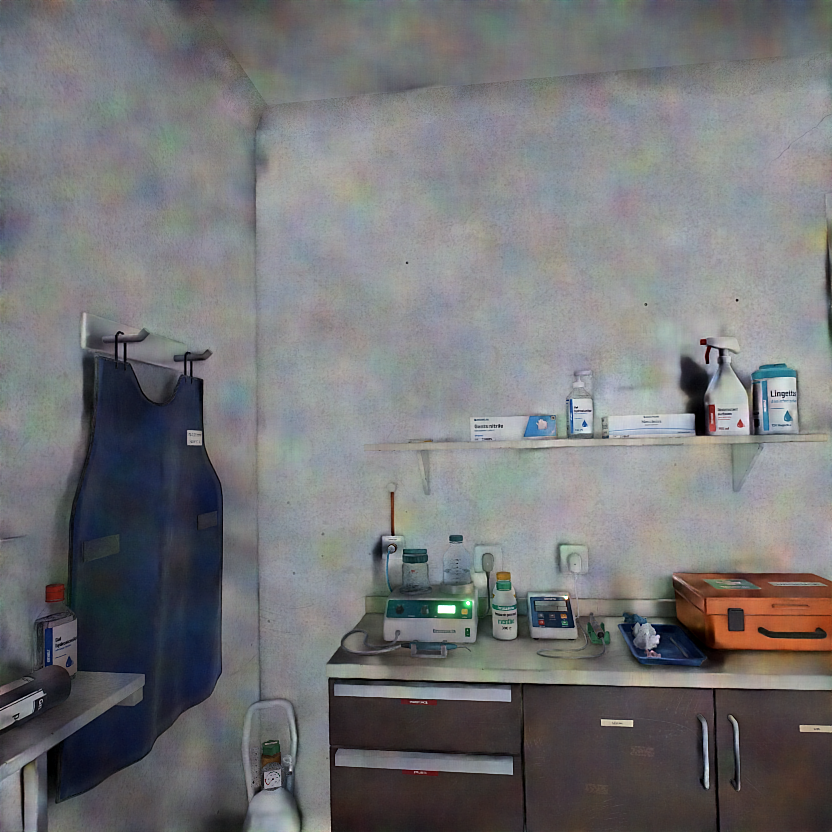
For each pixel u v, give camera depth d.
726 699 1.308
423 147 1.902
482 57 1.692
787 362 1.729
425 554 1.670
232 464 1.746
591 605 1.756
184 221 1.508
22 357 0.976
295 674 1.880
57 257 1.061
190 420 1.430
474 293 1.859
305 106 1.911
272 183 1.964
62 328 1.070
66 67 1.092
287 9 1.488
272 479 1.919
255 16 1.509
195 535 1.451
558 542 1.792
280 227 1.954
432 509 1.846
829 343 1.716
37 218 1.016
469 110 1.883
